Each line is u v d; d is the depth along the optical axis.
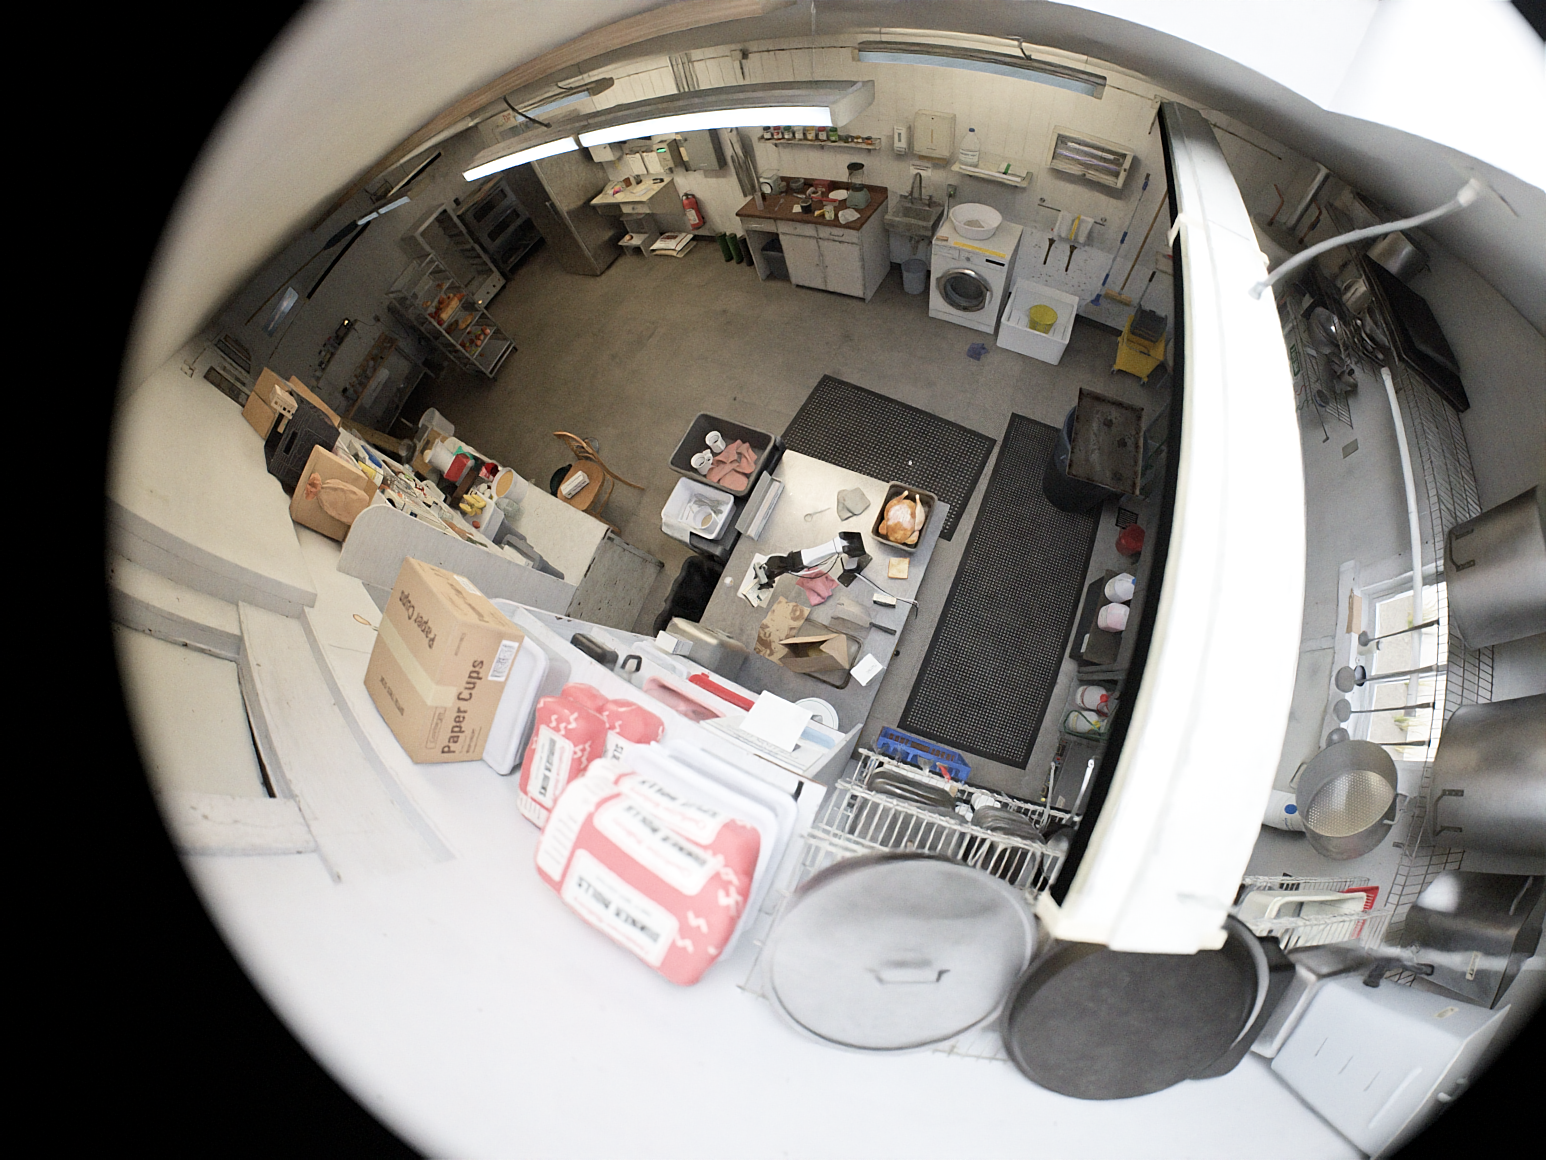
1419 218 0.275
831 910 0.442
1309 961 0.358
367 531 0.880
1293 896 0.595
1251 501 0.446
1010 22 0.815
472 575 1.435
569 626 1.153
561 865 0.375
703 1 0.464
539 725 0.639
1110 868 0.331
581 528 2.288
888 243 3.713
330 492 0.788
